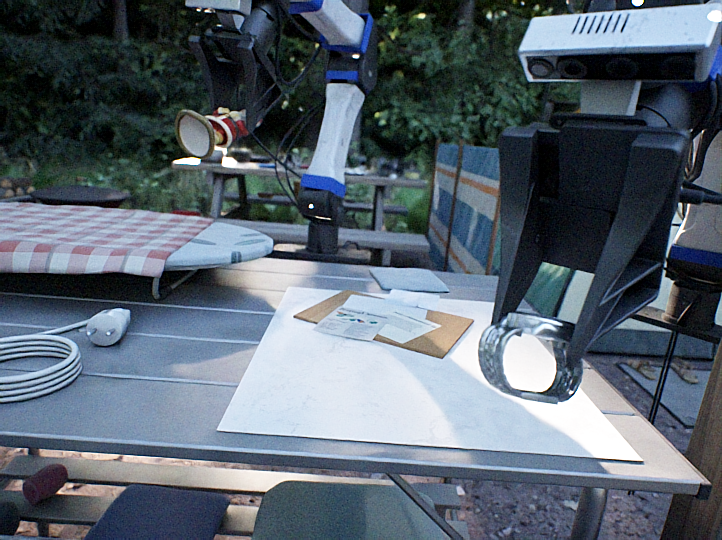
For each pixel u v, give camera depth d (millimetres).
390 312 685
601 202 277
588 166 268
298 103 8200
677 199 249
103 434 382
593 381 542
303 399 452
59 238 642
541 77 276
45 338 489
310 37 900
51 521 845
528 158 271
